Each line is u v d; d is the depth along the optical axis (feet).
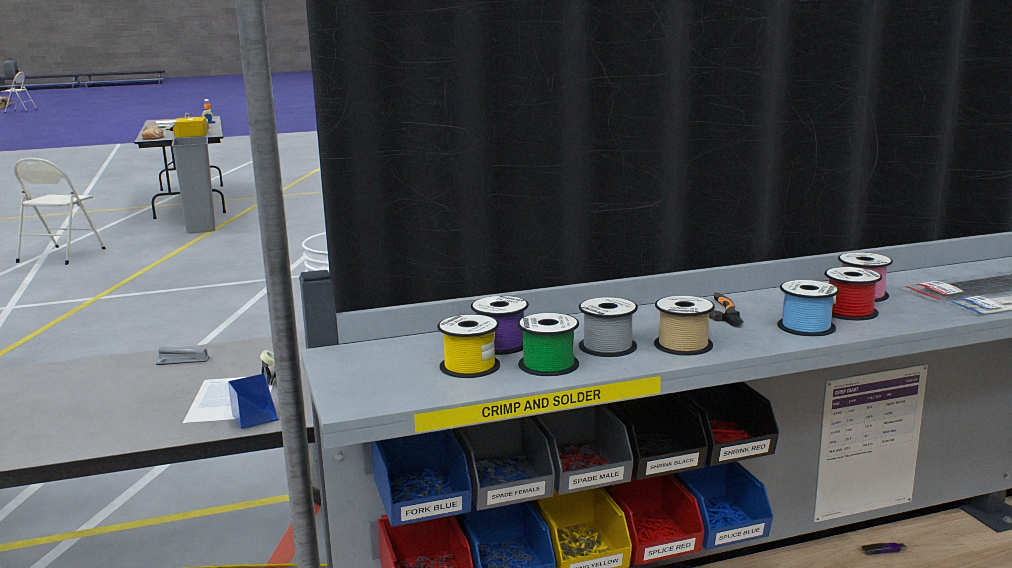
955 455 5.219
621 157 4.744
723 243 5.038
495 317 3.717
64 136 47.548
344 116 4.154
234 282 20.638
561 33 4.352
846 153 5.026
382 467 3.780
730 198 4.950
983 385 5.133
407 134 4.402
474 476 3.810
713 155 4.932
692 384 3.583
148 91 75.285
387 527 4.159
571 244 4.729
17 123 54.267
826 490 4.981
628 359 3.654
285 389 4.463
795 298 3.858
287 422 4.518
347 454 4.059
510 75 4.479
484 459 4.219
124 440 7.626
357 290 4.400
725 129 4.861
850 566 5.004
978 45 5.303
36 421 8.036
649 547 4.143
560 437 4.311
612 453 4.176
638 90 4.600
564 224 4.639
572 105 4.533
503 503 3.858
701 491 4.660
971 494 5.348
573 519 4.465
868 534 5.298
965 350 5.018
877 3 5.025
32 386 8.810
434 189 4.410
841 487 5.009
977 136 5.436
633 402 4.379
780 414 4.746
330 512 4.112
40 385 8.828
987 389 5.151
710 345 3.752
